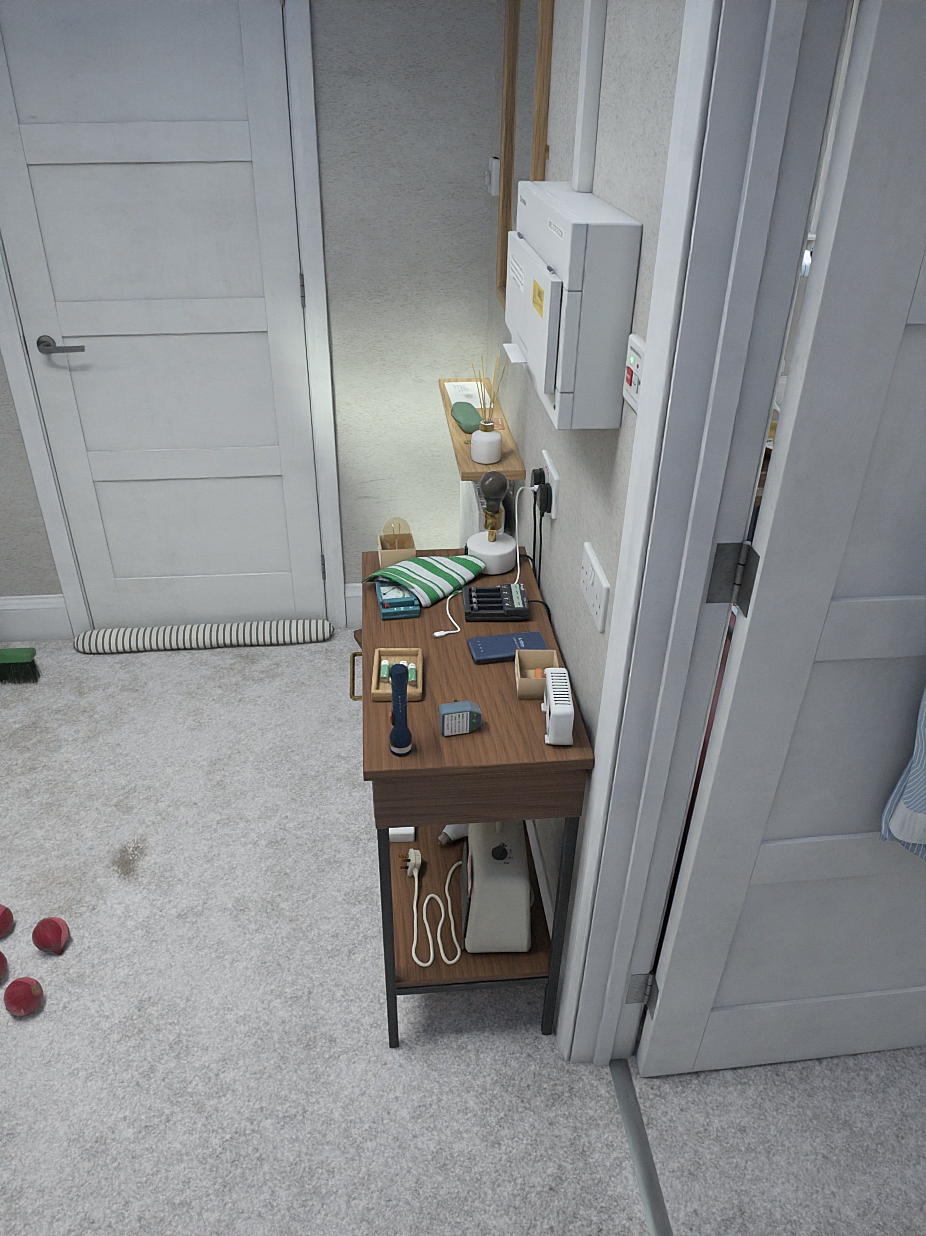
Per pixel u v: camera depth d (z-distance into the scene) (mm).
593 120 1263
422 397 2674
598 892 1470
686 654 1199
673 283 952
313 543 2907
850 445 1010
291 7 2090
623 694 1249
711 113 851
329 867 2175
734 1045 1689
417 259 2455
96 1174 1552
